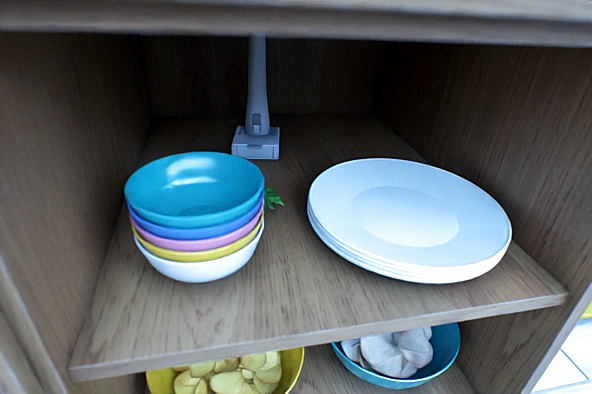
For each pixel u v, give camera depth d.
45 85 0.279
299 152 0.642
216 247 0.319
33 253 0.246
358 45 0.764
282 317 0.339
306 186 0.544
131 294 0.350
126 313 0.331
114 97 0.470
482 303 0.370
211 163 0.397
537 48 0.409
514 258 0.433
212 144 0.647
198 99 0.748
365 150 0.667
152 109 0.738
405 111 0.707
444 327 0.591
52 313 0.267
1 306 0.226
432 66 0.609
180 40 0.684
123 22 0.163
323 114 0.816
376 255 0.369
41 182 0.263
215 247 0.319
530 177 0.431
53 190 0.282
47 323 0.259
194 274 0.329
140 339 0.310
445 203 0.490
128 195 0.315
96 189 0.380
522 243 0.450
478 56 0.501
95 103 0.394
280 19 0.177
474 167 0.526
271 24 0.177
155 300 0.346
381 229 0.432
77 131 0.338
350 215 0.451
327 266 0.401
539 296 0.383
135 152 0.570
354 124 0.776
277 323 0.333
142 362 0.298
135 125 0.582
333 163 0.614
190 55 0.701
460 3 0.173
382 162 0.552
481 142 0.508
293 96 0.790
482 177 0.511
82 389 0.310
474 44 0.507
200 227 0.303
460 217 0.463
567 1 0.185
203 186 0.399
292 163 0.604
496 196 0.487
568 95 0.377
